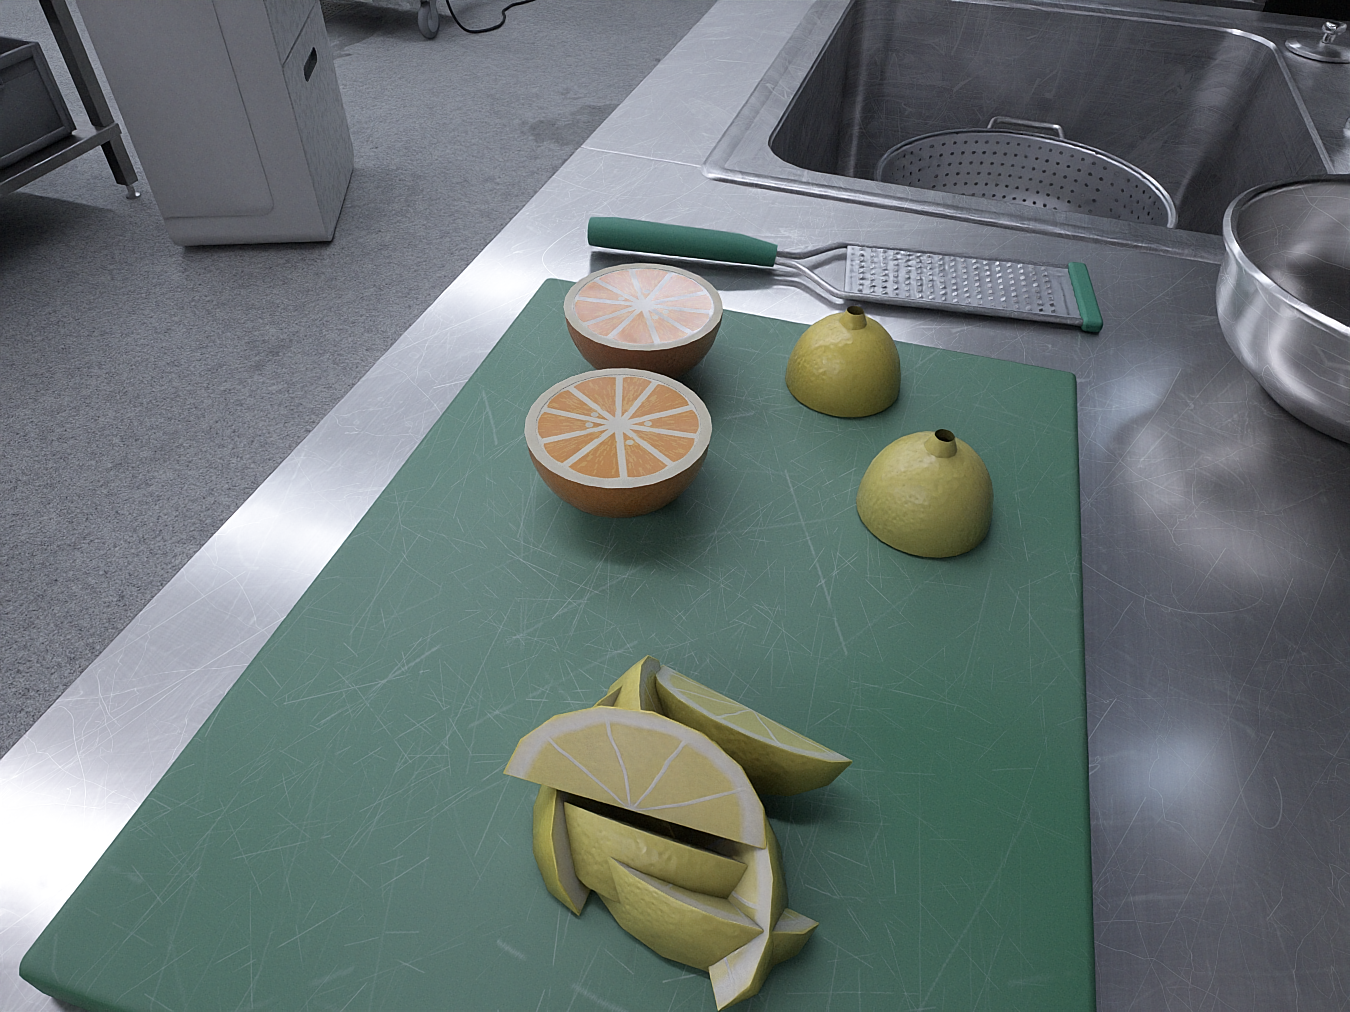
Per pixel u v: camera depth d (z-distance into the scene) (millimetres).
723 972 254
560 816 274
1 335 2037
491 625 349
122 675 352
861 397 436
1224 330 480
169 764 326
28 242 2327
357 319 2119
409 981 258
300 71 2165
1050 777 309
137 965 260
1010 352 522
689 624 351
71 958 260
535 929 269
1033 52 1008
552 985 258
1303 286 537
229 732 313
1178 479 448
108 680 350
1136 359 520
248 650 362
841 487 408
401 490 400
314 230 2287
